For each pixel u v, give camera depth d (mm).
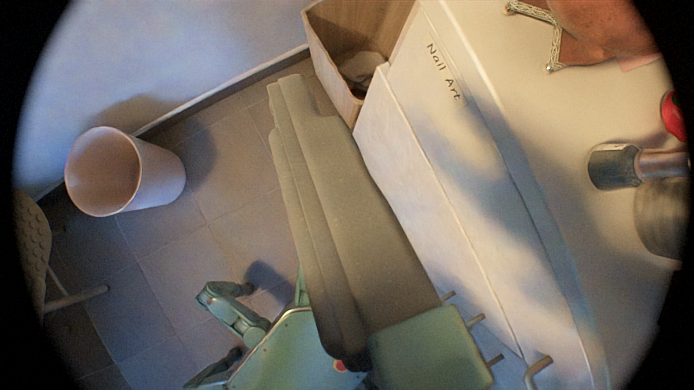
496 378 544
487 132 207
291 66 1020
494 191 238
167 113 908
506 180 214
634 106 183
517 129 175
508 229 245
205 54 733
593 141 179
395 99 348
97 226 965
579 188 178
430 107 272
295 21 796
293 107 67
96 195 777
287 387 744
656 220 160
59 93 548
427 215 459
